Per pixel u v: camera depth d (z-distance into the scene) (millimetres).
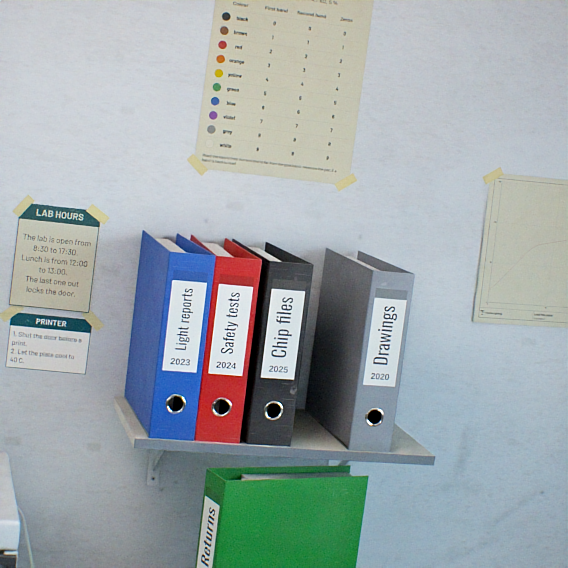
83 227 2607
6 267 2586
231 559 2405
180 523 2735
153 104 2604
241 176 2662
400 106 2712
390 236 2746
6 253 2582
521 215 2801
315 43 2654
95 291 2630
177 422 2399
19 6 2522
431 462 2509
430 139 2736
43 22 2536
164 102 2608
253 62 2633
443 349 2806
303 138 2676
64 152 2580
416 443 2586
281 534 2447
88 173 2595
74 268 2613
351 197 2717
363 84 2689
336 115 2685
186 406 2399
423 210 2754
